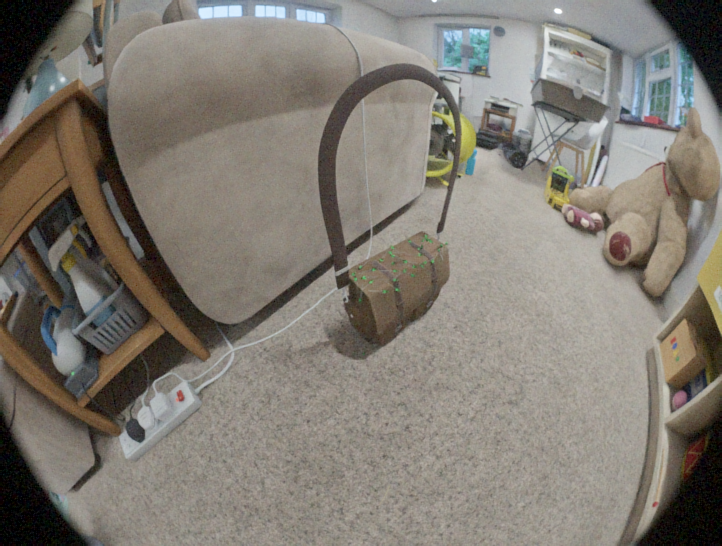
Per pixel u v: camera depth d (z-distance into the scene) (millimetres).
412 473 277
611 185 1272
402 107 563
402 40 2454
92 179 135
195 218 283
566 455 220
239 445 300
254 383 407
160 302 303
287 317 542
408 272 410
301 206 456
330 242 302
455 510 207
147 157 183
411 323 526
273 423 346
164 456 231
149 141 171
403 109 571
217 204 306
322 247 568
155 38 89
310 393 400
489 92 2277
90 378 176
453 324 517
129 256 230
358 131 481
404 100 549
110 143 254
